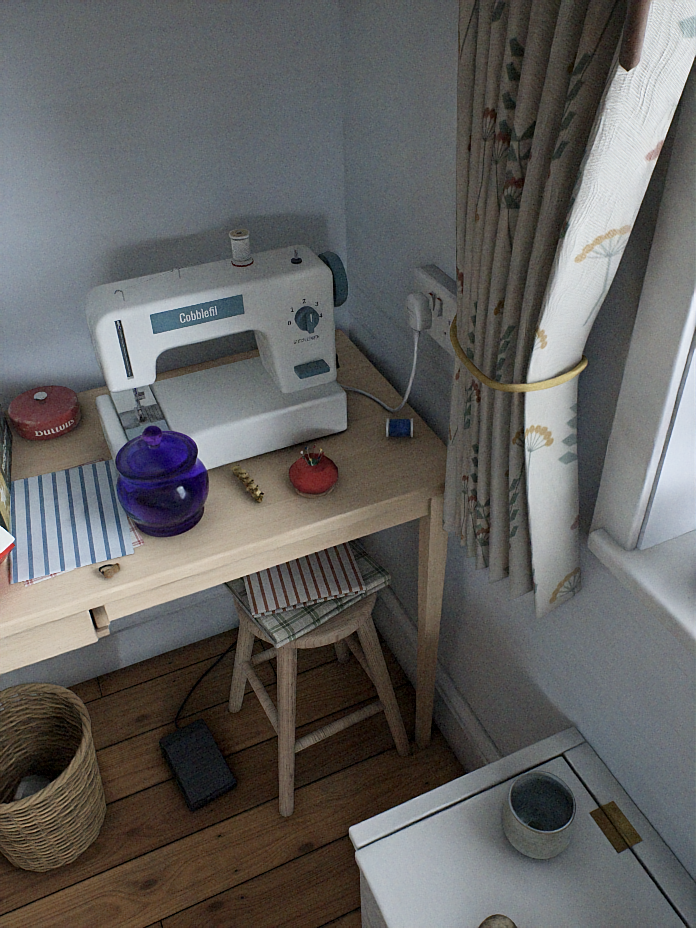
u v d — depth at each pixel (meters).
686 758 0.971
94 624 1.166
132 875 1.498
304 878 1.487
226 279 1.137
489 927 0.942
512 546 1.000
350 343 1.531
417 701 1.611
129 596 1.075
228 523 1.149
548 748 1.173
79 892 1.476
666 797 1.034
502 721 1.451
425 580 1.374
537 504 0.933
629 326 0.854
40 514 1.170
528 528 0.997
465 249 0.875
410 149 1.184
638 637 0.994
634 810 1.097
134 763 1.675
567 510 0.967
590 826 1.082
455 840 1.071
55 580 1.070
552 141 0.714
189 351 1.500
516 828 1.023
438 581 1.378
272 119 1.324
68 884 1.488
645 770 1.062
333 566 1.423
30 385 1.408
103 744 1.711
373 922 1.173
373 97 1.247
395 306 1.384
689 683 0.926
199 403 1.248
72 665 1.795
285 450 1.278
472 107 0.793
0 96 1.147
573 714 1.201
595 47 0.631
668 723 0.985
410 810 1.104
